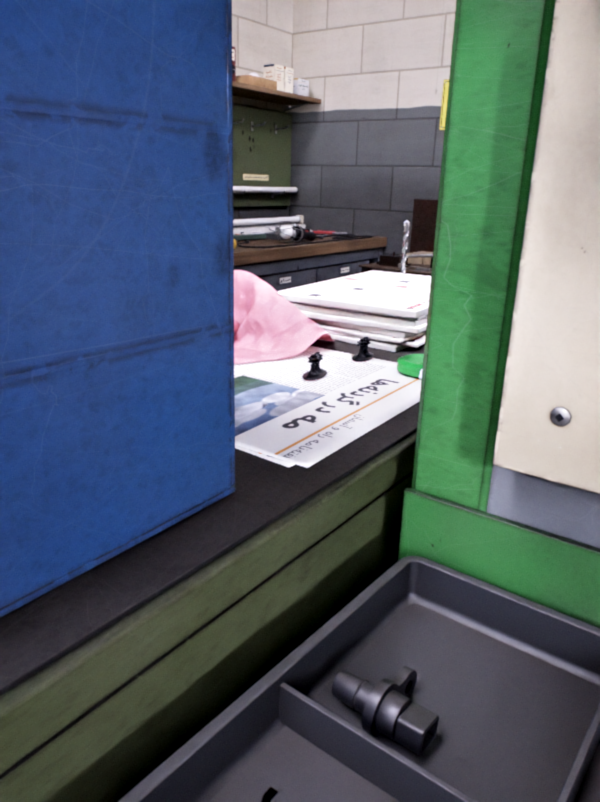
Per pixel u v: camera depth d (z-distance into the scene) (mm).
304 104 3035
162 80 252
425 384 382
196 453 315
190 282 287
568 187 281
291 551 348
